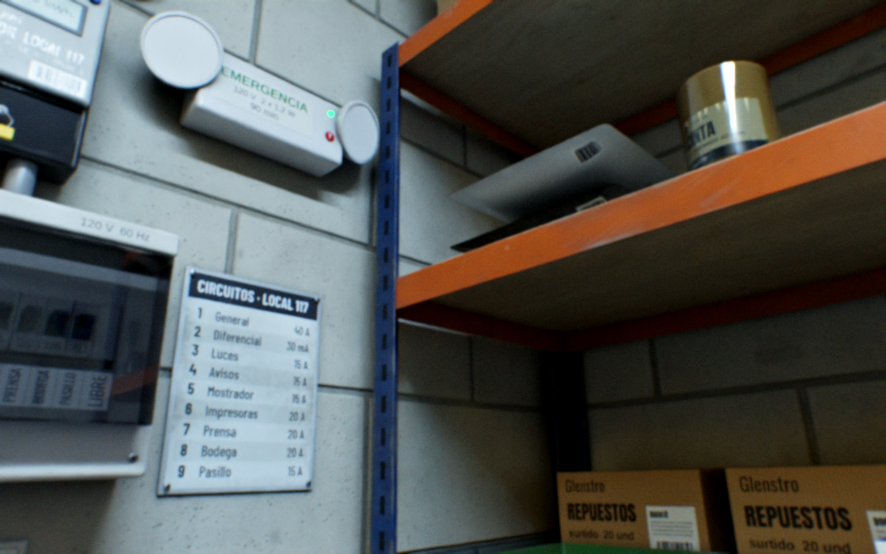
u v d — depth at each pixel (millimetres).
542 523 948
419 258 892
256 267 691
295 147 712
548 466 994
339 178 816
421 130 967
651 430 902
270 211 724
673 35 844
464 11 768
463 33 833
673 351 905
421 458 800
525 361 1019
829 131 426
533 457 972
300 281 730
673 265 702
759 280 767
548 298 823
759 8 797
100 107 606
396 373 756
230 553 591
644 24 822
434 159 973
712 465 828
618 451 932
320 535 667
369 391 771
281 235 726
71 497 508
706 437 842
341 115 755
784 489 623
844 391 738
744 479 651
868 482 578
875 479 574
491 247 641
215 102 643
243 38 756
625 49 871
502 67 905
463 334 922
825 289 768
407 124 946
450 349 893
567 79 936
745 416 812
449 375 878
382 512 667
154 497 554
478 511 853
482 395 918
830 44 831
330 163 749
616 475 761
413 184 922
